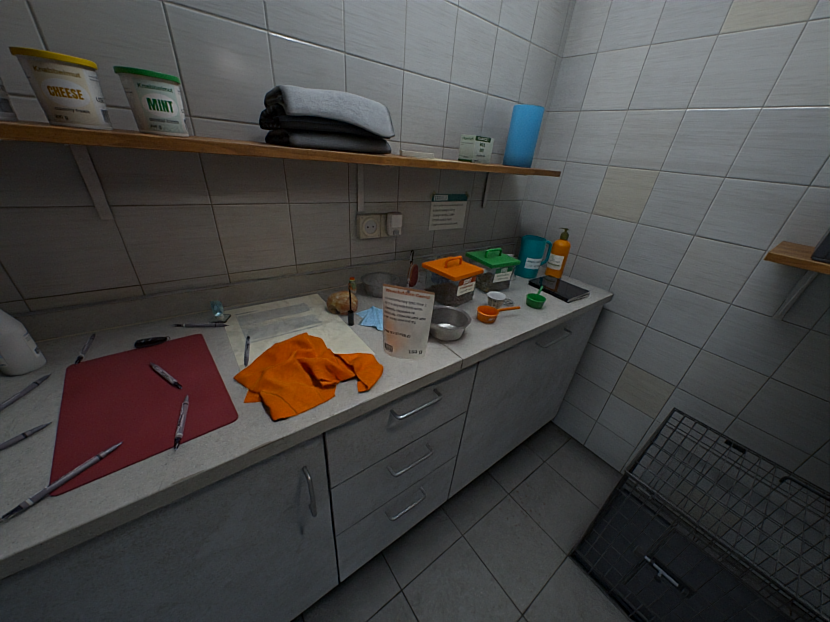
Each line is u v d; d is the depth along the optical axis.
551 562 1.199
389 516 0.959
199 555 0.580
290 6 0.739
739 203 1.023
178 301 0.849
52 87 0.478
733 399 1.154
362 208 1.071
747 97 0.956
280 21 0.740
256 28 0.720
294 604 0.879
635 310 1.348
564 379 1.539
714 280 1.118
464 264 1.108
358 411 0.648
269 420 0.581
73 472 0.451
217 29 0.683
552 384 1.454
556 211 1.524
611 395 1.523
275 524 0.675
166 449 0.507
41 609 0.442
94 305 0.745
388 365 0.761
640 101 1.165
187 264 0.840
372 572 1.116
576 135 1.370
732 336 1.115
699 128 1.057
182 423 0.543
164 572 0.547
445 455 1.064
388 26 0.884
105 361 0.673
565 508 1.393
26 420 0.532
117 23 0.599
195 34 0.667
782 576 1.163
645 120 1.167
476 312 1.066
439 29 0.974
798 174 0.914
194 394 0.615
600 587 1.137
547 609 1.071
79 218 0.681
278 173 0.878
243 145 0.607
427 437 0.927
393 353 0.788
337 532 0.850
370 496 0.874
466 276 1.026
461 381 0.903
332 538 0.848
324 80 0.847
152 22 0.624
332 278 1.109
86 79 0.500
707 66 1.008
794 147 0.908
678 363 1.267
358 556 0.996
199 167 0.767
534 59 1.255
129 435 0.522
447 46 1.014
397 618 1.014
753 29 0.917
